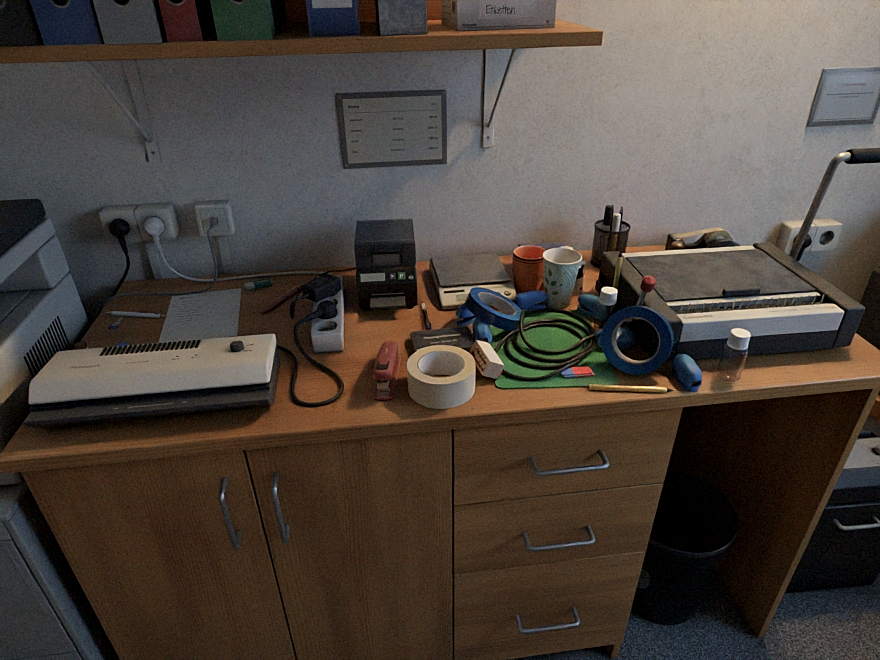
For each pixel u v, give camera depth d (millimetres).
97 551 1039
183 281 1385
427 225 1435
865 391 1128
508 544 1176
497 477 1074
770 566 1457
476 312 1136
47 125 1213
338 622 1235
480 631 1320
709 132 1406
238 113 1249
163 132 1249
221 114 1245
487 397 1002
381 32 939
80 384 925
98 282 1401
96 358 982
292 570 1132
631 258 1249
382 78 1250
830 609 1599
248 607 1172
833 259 1643
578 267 1214
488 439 1023
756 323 1049
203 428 944
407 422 953
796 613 1591
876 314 1640
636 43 1280
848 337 1090
